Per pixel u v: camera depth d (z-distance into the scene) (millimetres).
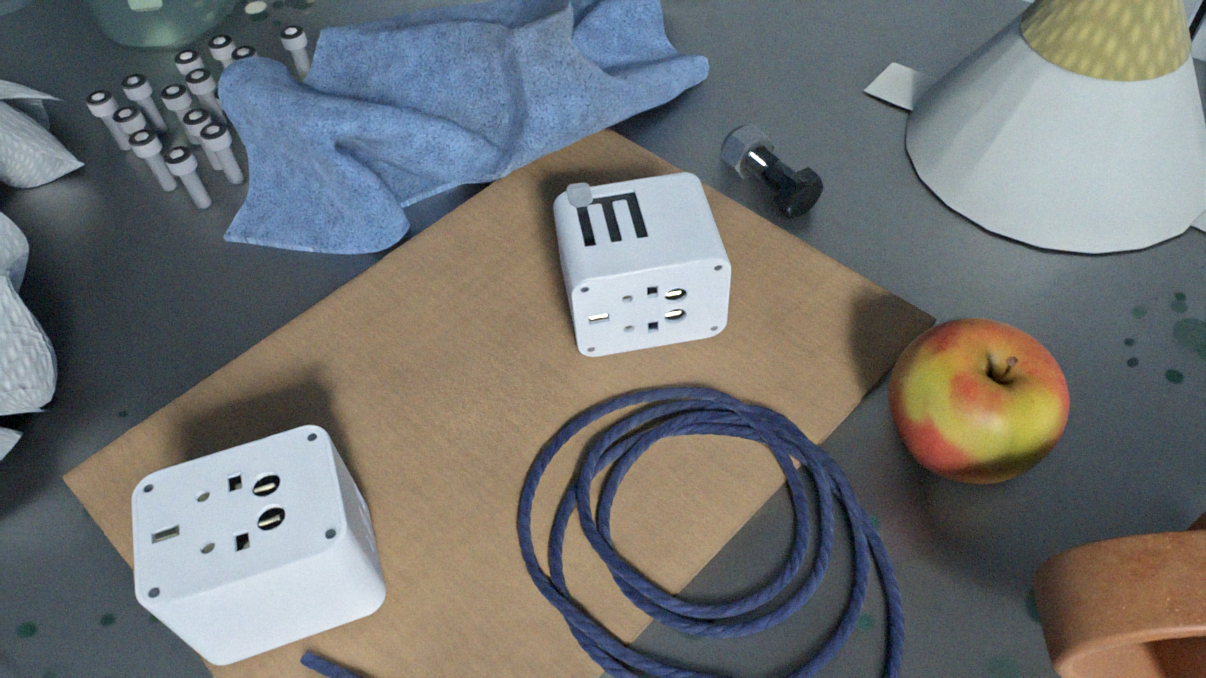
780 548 337
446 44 465
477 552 335
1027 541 334
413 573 331
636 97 462
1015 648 311
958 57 515
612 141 475
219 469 299
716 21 546
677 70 488
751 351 387
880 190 451
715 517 340
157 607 270
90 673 318
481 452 362
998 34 440
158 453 368
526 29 438
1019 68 412
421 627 319
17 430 383
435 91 469
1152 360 382
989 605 320
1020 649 310
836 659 311
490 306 408
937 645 312
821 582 328
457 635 316
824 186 454
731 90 505
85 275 437
